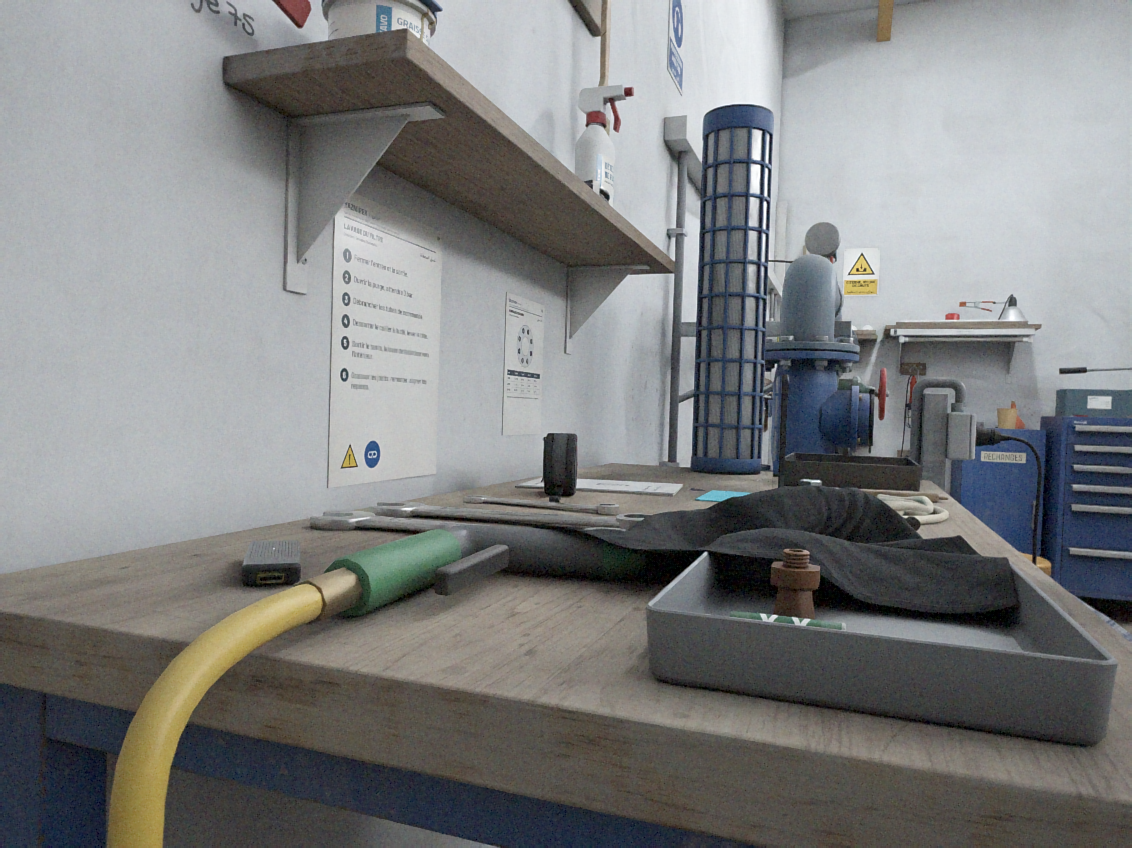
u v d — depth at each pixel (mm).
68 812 426
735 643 293
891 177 4487
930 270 4423
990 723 265
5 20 466
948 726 272
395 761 302
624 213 1691
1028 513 3883
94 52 520
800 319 1666
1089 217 4158
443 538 462
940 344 4410
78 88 510
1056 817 227
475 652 337
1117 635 398
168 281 583
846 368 1648
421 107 651
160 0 567
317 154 700
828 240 2222
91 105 519
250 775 364
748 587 468
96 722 397
